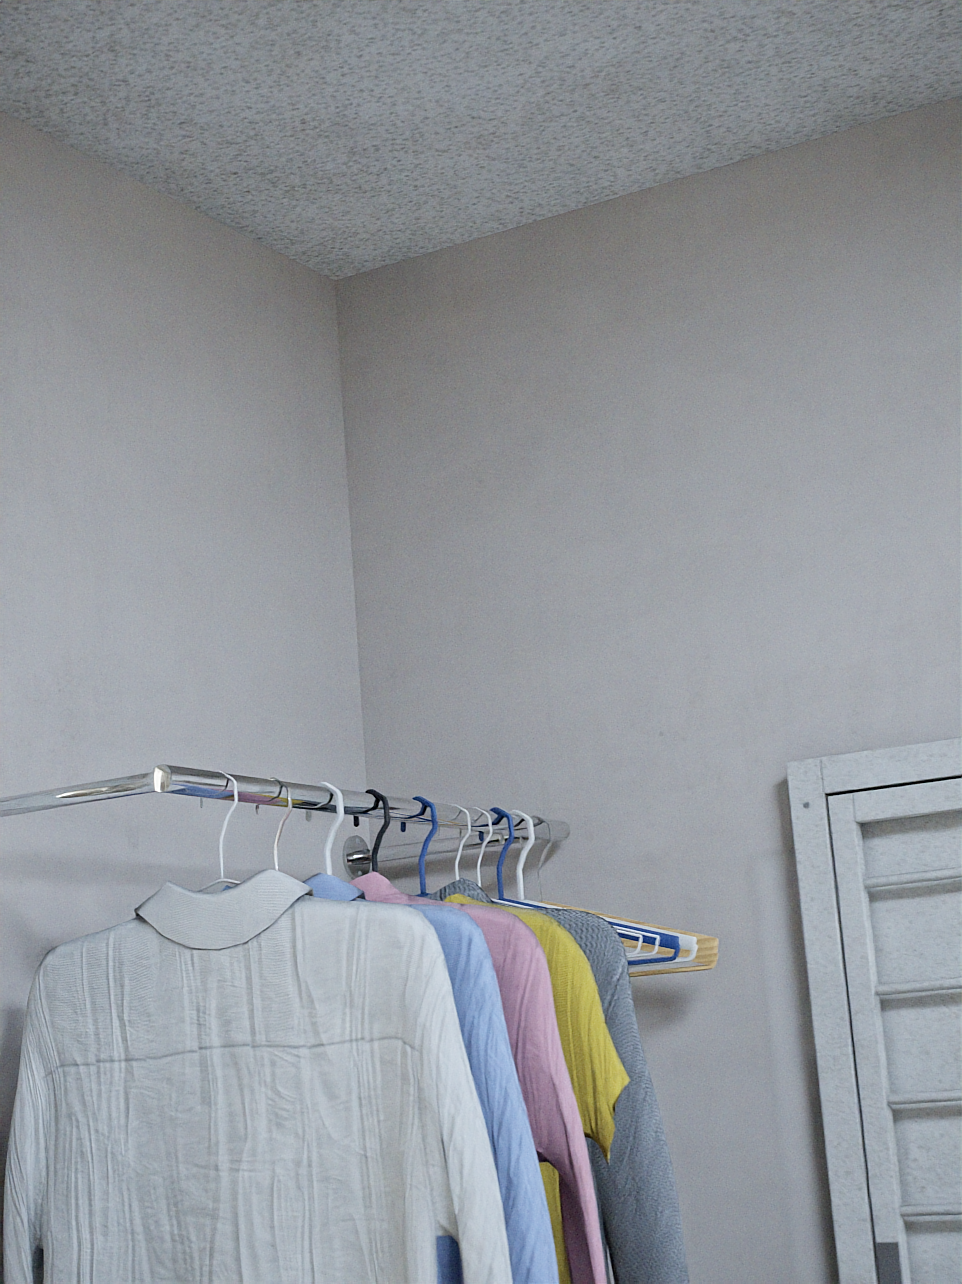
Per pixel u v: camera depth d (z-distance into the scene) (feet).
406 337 8.856
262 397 8.450
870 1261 7.192
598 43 7.163
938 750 7.324
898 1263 7.145
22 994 6.691
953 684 7.465
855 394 7.806
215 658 7.883
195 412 8.032
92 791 6.131
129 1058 6.219
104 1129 6.222
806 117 7.848
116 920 7.145
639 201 8.383
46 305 7.363
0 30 6.780
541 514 8.408
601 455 8.308
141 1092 6.185
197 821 7.624
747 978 7.698
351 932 5.894
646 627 8.104
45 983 6.403
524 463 8.480
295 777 8.210
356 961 5.870
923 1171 7.257
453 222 8.567
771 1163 7.554
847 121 7.908
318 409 8.802
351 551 8.843
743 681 7.870
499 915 6.288
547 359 8.495
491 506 8.530
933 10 7.108
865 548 7.702
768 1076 7.605
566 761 8.196
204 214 8.306
